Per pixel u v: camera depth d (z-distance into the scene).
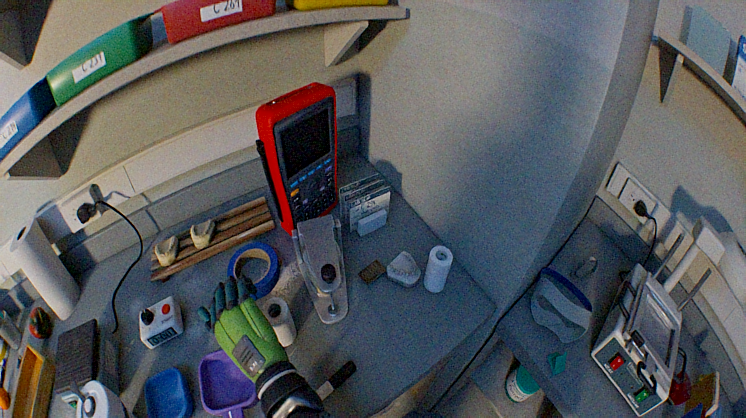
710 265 0.319
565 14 0.230
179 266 0.488
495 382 0.737
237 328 0.288
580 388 0.386
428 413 1.087
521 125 0.347
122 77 0.237
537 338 0.476
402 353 0.429
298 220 0.563
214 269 0.518
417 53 0.490
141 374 0.333
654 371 0.270
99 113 0.359
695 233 0.288
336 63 0.661
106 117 0.375
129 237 0.517
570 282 0.546
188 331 0.415
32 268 0.237
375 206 0.602
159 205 0.542
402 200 0.693
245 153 0.648
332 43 0.570
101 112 0.361
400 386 0.390
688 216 0.401
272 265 0.507
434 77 0.473
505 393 0.705
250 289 0.358
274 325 0.376
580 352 0.440
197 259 0.507
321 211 0.620
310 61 0.619
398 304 0.494
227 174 0.626
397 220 0.643
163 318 0.380
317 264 0.434
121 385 0.303
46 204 0.315
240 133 0.584
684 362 0.248
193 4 0.267
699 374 0.283
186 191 0.575
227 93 0.542
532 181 0.358
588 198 0.570
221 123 0.543
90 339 0.268
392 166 0.705
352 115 0.778
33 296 0.312
